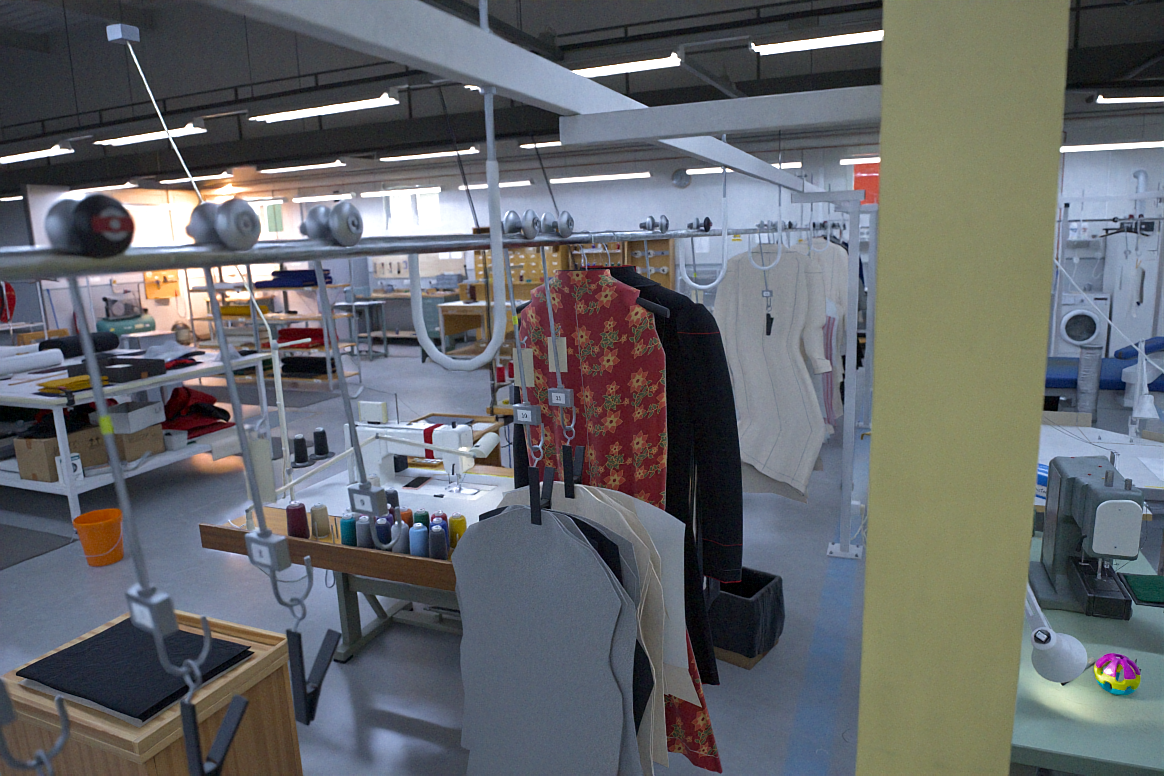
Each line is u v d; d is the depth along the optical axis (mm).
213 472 6080
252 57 14059
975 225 727
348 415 920
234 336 10172
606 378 1579
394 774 2523
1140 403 2857
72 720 1538
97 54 15579
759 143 10858
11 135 17106
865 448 6061
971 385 755
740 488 1651
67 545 4629
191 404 6196
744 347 3995
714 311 4079
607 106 1274
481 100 12454
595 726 1384
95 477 5015
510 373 4672
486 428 4070
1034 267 714
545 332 1652
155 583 4055
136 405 5683
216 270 15411
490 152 946
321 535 2534
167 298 14692
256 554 789
